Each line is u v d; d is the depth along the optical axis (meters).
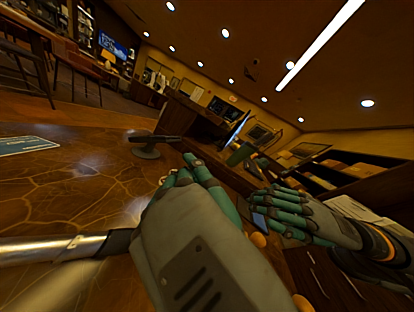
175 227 0.054
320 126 2.665
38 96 1.212
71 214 0.143
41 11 2.599
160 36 3.160
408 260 0.112
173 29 2.439
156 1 1.929
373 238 0.125
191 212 0.057
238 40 1.687
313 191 1.642
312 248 0.873
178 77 4.381
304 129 3.392
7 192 0.130
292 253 0.944
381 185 0.960
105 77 3.103
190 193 0.067
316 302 0.664
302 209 0.138
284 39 1.288
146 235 0.058
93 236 0.113
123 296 0.112
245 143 0.413
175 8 1.824
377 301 0.538
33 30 0.993
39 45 1.067
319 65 1.333
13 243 0.083
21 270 0.097
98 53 3.818
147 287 0.051
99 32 3.461
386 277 0.159
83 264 0.116
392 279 0.151
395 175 0.905
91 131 0.300
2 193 0.128
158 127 0.492
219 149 0.650
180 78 4.366
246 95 3.546
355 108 1.608
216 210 0.061
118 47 4.030
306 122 2.890
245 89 3.170
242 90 3.360
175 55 3.901
